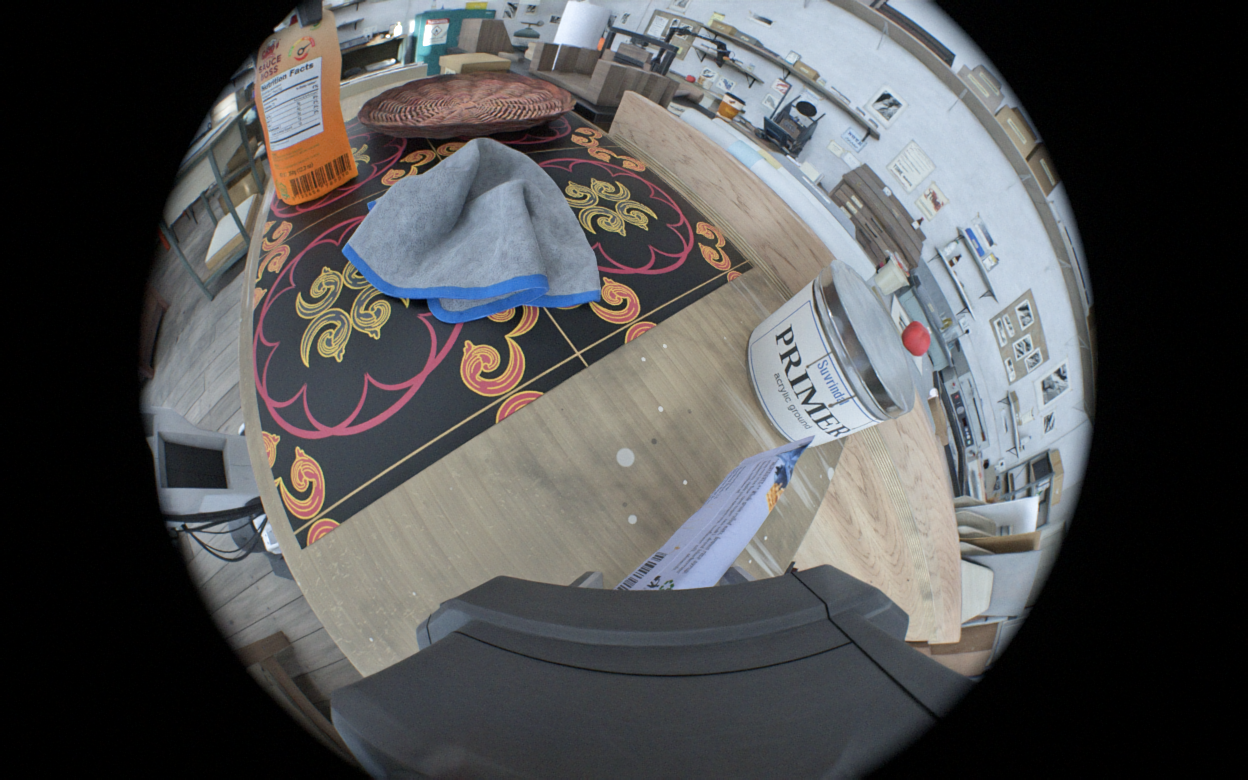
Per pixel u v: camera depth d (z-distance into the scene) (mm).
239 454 160
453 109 256
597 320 194
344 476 100
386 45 1125
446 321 156
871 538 341
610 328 195
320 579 67
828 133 1526
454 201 161
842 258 320
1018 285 632
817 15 746
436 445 128
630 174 303
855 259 312
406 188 140
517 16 1782
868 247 1455
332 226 148
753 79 1647
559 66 469
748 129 1728
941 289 1371
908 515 266
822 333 155
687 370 204
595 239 229
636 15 1753
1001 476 979
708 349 219
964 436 1102
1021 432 761
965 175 725
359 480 103
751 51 1444
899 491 276
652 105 308
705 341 222
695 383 201
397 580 90
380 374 130
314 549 74
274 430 85
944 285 1332
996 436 1073
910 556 269
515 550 121
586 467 153
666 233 267
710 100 1670
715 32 1412
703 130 366
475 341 159
